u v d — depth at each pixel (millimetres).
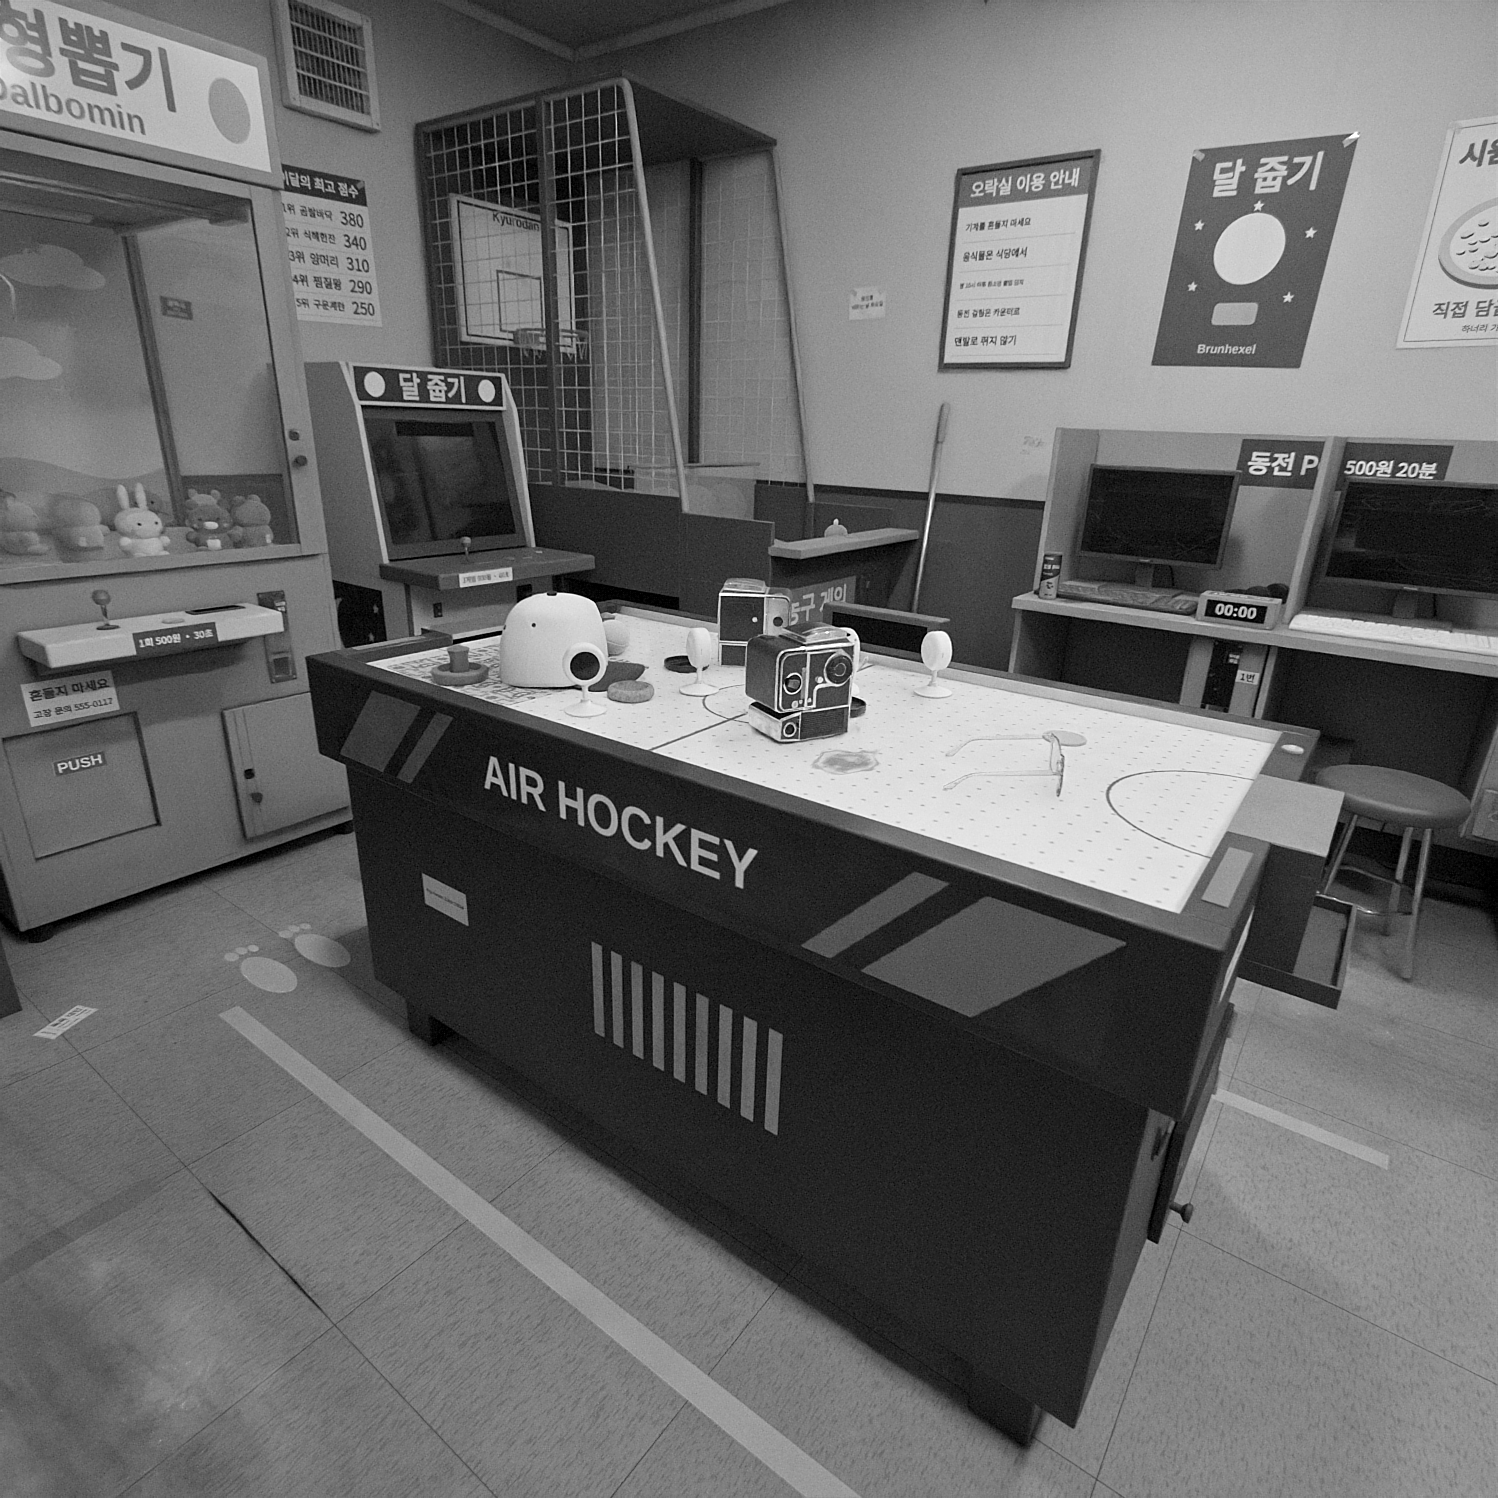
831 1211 1154
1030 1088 924
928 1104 1011
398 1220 1386
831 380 3355
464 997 1576
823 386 3381
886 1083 1040
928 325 3084
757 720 1279
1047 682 1522
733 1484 1056
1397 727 2560
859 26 2960
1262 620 2256
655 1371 1178
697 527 2896
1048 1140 928
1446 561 2287
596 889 1270
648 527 3021
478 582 2767
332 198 3037
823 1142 1129
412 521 2919
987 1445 1105
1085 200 2696
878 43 2939
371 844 1632
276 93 2832
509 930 1433
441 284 3356
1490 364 2265
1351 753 2489
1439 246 2263
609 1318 1245
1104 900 814
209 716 2235
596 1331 1227
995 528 3130
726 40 3248
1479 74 2142
